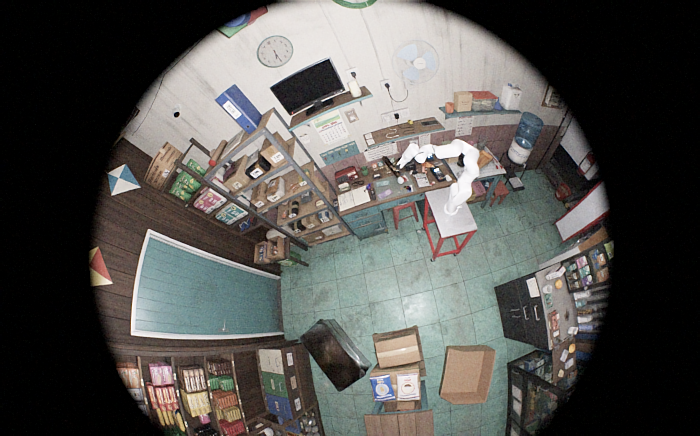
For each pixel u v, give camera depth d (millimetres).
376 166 1690
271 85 792
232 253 1862
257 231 2395
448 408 1324
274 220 2439
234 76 621
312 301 2357
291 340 2112
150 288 841
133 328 555
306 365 1934
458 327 1636
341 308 2188
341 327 2106
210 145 1069
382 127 1312
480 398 1110
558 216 1382
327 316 2215
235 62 526
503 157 1579
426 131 1150
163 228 1015
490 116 1065
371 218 1857
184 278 1223
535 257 1456
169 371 618
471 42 439
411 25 434
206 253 1490
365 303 2104
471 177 851
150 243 904
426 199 1486
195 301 1283
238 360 1466
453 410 1290
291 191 1517
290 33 458
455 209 1228
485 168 1311
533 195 1630
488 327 1497
